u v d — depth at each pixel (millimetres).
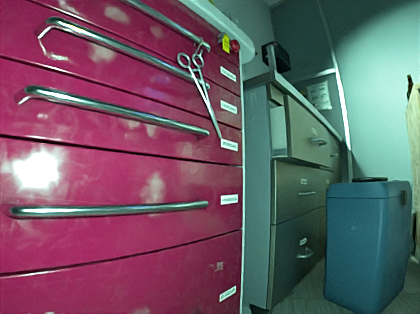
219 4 1381
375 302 529
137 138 283
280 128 654
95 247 222
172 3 347
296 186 742
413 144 996
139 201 278
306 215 812
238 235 450
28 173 173
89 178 227
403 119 1191
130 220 264
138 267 262
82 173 221
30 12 167
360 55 1430
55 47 195
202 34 410
